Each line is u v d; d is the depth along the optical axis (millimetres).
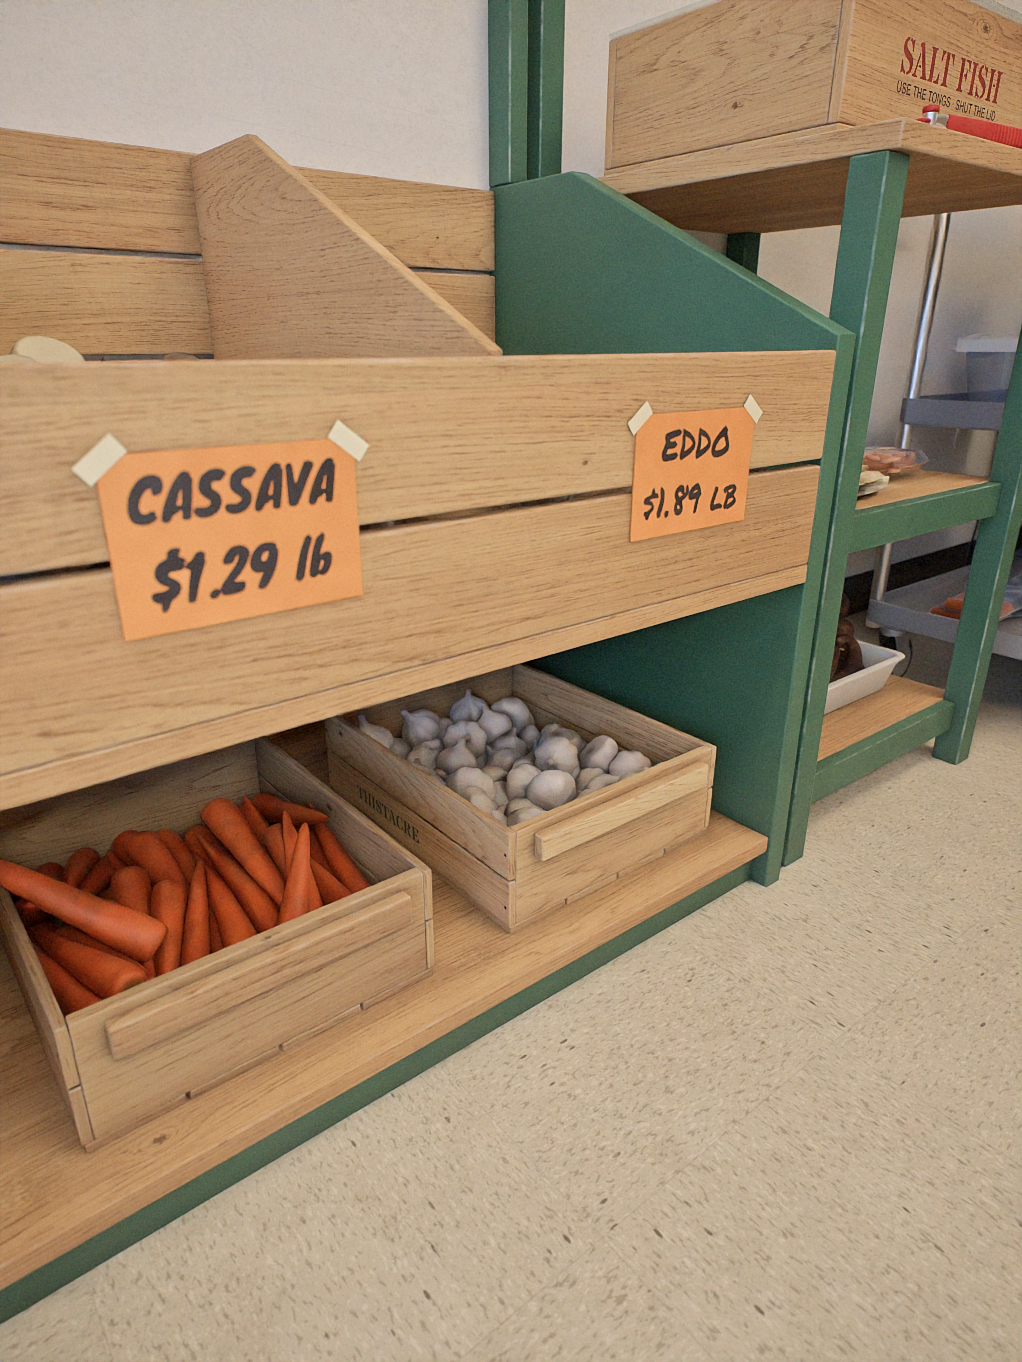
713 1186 675
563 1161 695
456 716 1156
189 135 907
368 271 685
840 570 952
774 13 881
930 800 1236
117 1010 603
